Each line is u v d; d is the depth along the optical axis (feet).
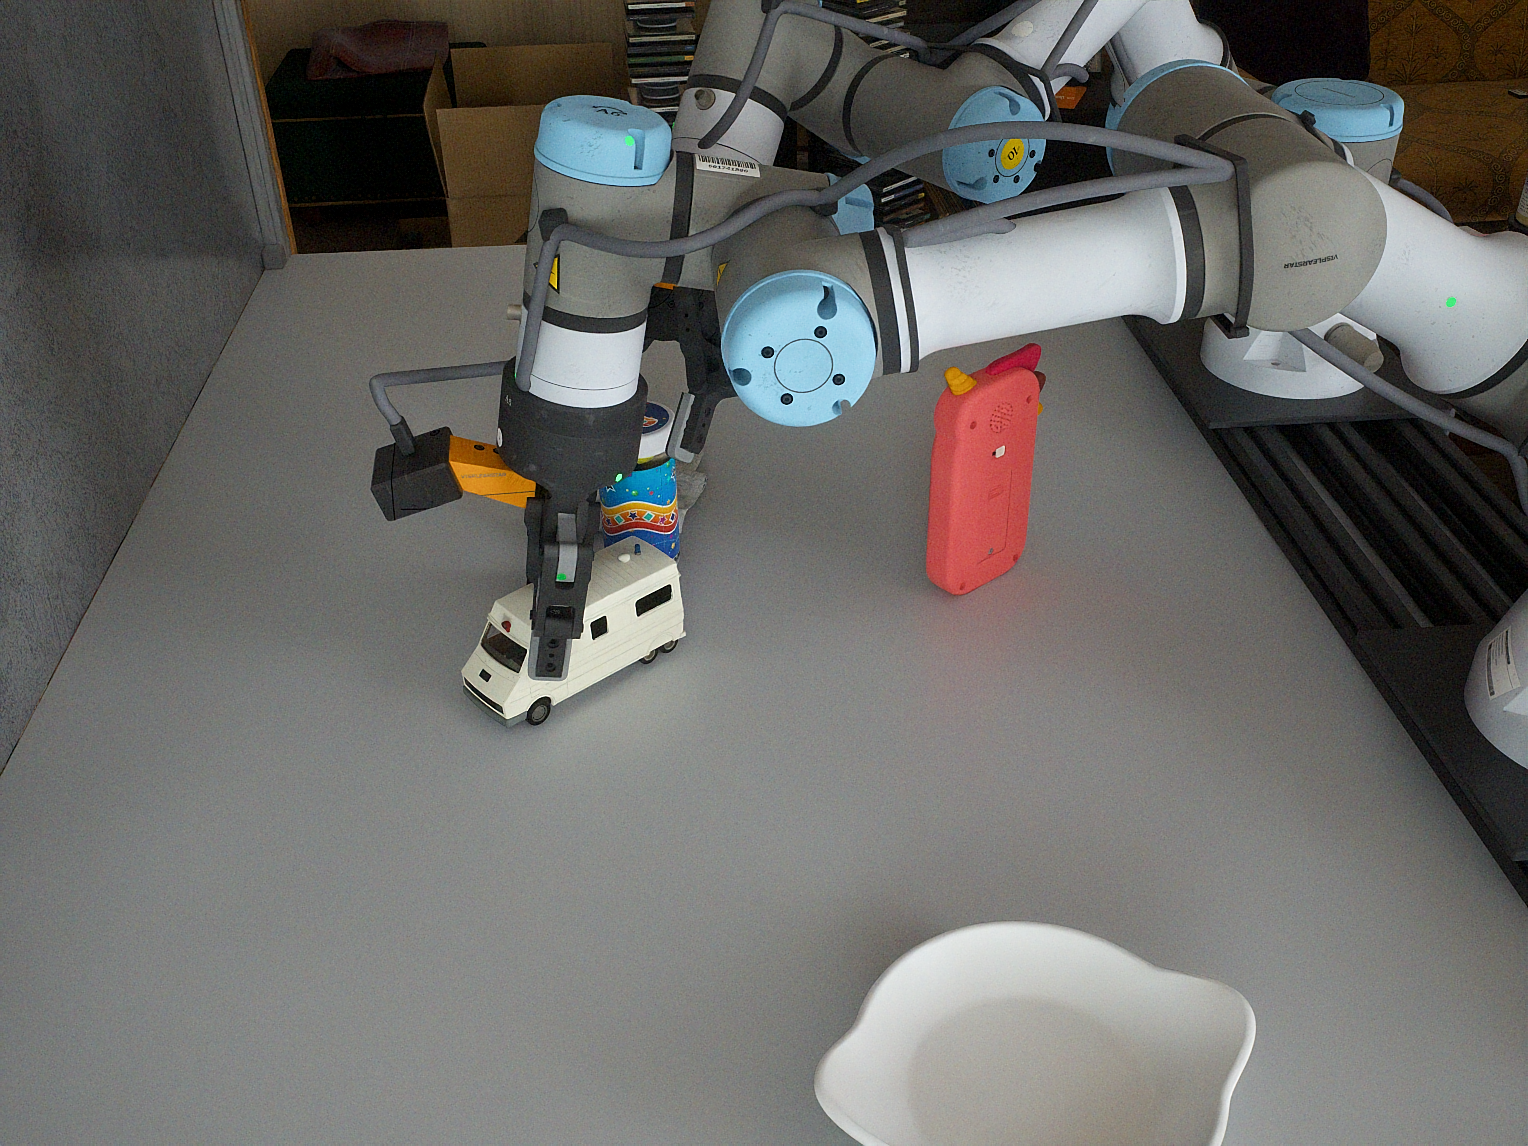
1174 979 2.117
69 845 2.513
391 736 2.743
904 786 2.612
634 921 2.355
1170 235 1.986
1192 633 2.982
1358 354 3.422
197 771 2.668
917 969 2.169
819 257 2.012
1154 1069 2.080
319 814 2.570
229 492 3.496
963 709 2.789
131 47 3.565
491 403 3.863
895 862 2.457
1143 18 3.322
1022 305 2.028
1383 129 3.284
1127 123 2.351
